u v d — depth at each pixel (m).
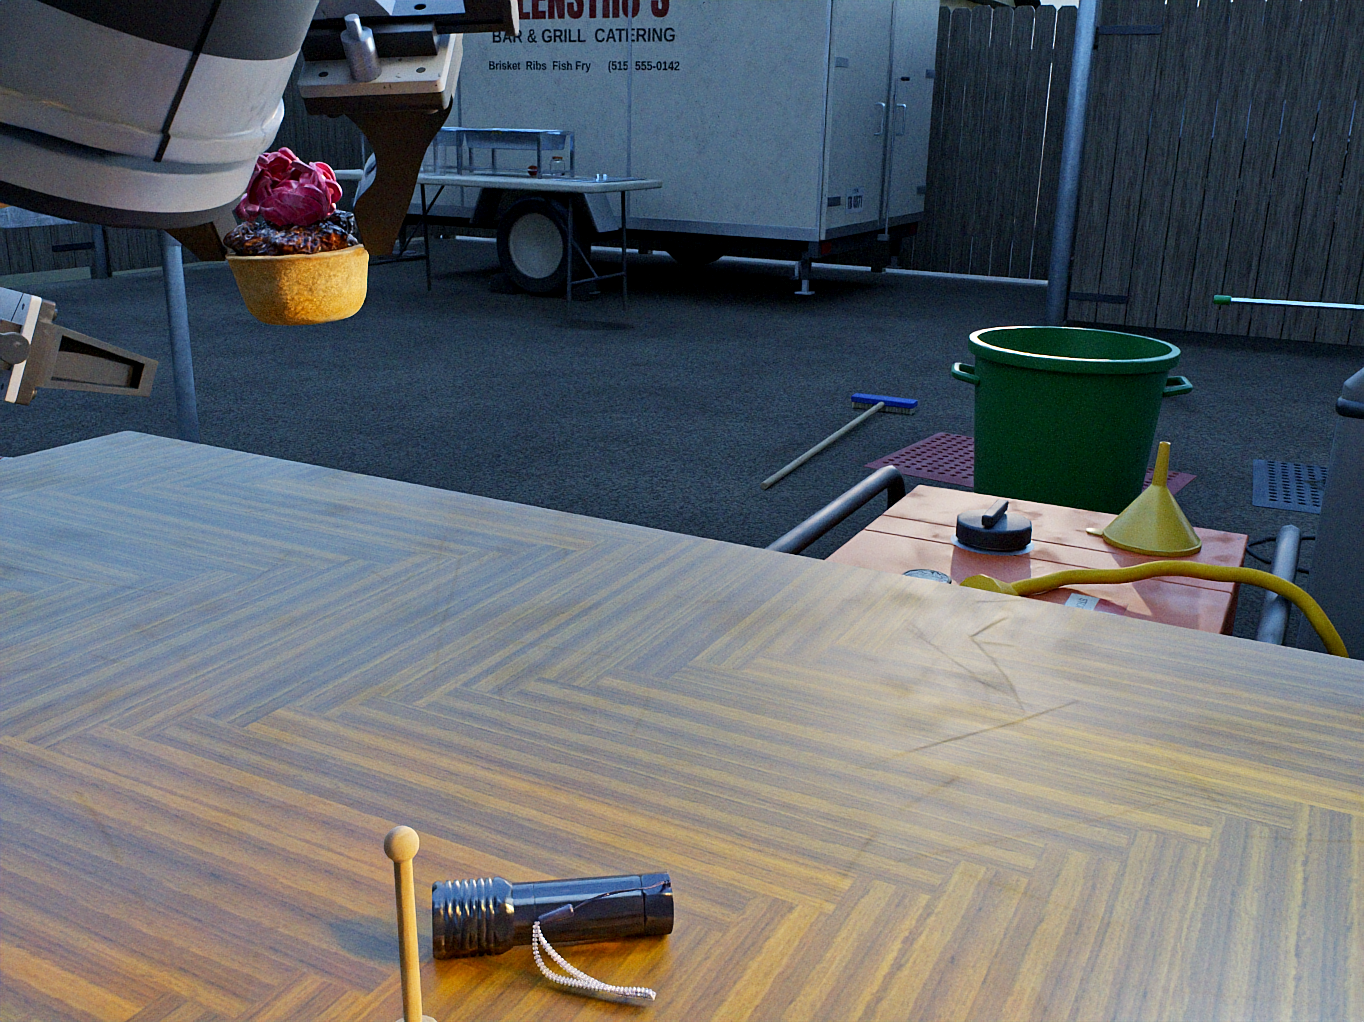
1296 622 2.884
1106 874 0.615
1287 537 1.506
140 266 8.291
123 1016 0.505
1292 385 5.550
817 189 6.901
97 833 0.631
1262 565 3.255
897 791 0.687
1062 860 0.626
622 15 7.174
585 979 0.523
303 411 4.675
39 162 0.135
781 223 7.051
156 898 0.580
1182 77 6.117
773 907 0.584
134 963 0.536
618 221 7.524
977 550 1.495
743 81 6.941
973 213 8.851
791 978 0.536
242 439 4.263
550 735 0.740
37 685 0.789
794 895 0.593
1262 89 5.973
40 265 7.654
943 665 0.848
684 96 7.126
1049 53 8.354
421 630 0.886
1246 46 5.958
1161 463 1.508
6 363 0.526
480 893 0.539
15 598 0.927
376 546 1.054
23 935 0.553
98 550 1.030
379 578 0.982
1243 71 5.991
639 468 4.020
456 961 0.542
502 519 1.131
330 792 0.674
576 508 3.599
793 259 9.566
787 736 0.746
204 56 0.138
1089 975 0.542
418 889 0.591
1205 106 6.103
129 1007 0.510
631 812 0.661
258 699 0.777
